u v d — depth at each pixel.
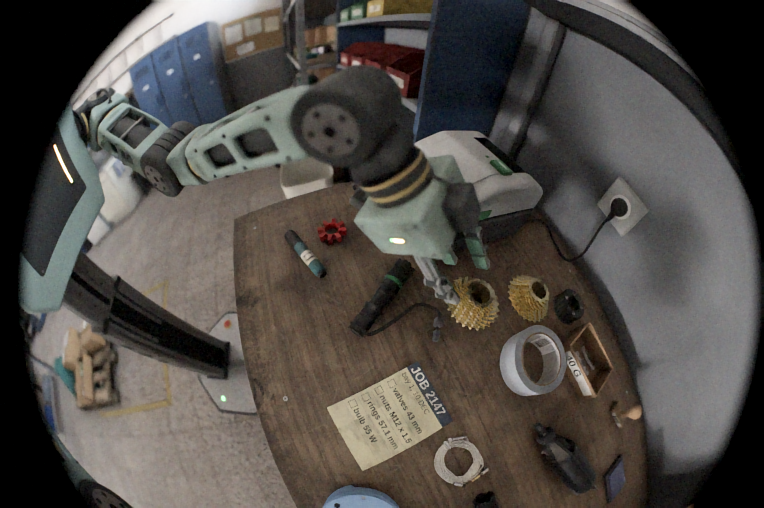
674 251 0.189
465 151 0.329
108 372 0.707
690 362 0.151
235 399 0.773
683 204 0.139
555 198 0.459
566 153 0.370
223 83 1.348
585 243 0.418
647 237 0.250
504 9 0.180
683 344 0.178
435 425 0.284
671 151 0.119
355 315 0.353
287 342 0.324
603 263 0.382
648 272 0.265
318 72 1.421
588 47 0.139
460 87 0.393
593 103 0.232
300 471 0.238
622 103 0.168
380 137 0.129
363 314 0.323
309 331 0.335
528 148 0.466
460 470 0.254
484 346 0.344
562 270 0.432
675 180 0.139
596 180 0.327
